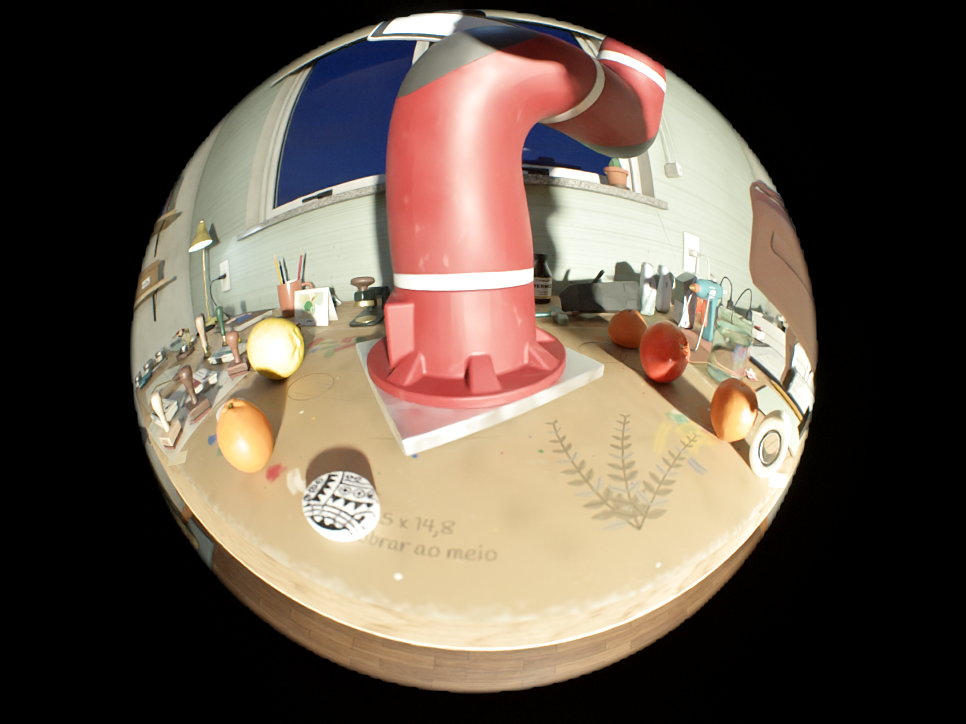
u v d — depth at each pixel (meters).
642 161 0.520
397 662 0.227
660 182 0.504
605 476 0.149
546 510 0.132
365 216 0.602
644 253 0.601
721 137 0.298
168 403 0.151
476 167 0.162
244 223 0.582
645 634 0.182
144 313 0.266
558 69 0.095
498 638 0.057
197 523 0.355
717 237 0.534
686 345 0.224
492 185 0.175
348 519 0.111
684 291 0.403
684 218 0.536
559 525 0.120
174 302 0.547
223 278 0.638
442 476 0.161
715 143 0.343
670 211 0.537
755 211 0.063
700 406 0.198
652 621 0.237
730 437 0.128
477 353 0.224
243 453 0.119
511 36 0.066
